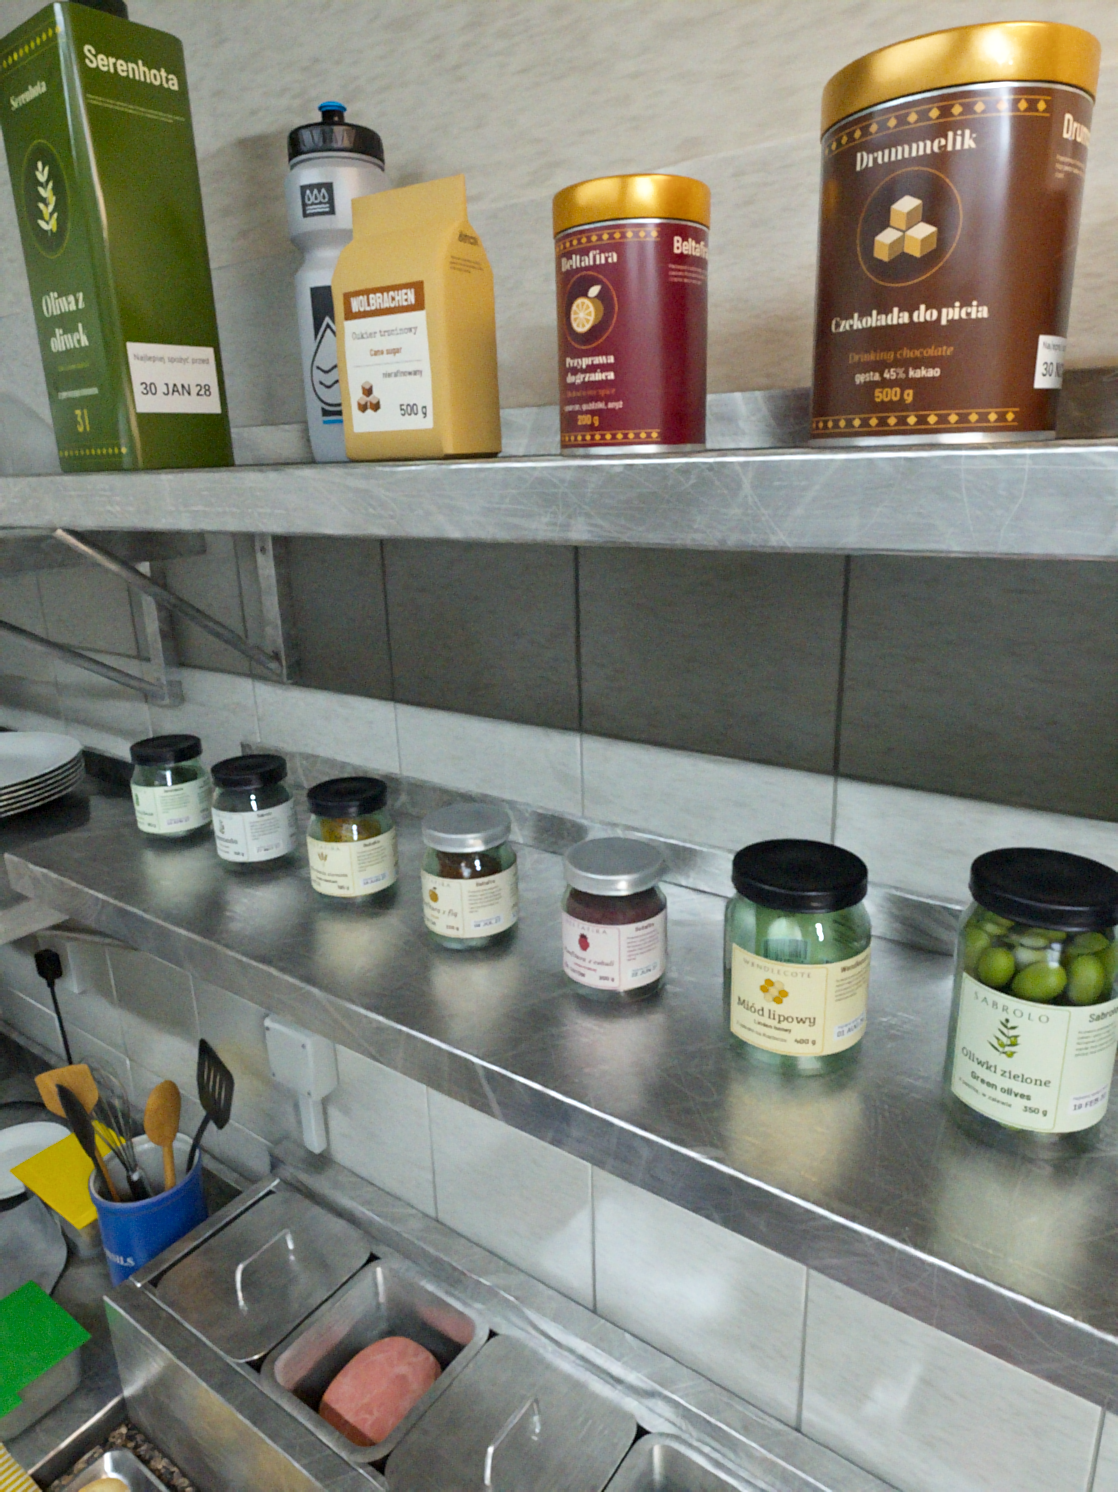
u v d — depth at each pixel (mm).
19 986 1556
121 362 675
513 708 777
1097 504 282
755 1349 800
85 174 640
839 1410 763
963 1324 380
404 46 683
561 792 770
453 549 772
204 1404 887
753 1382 811
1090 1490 653
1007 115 338
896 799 607
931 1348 697
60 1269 1183
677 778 701
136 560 907
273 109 770
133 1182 1155
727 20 552
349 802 673
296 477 483
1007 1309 367
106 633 1119
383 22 688
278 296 815
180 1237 1114
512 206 661
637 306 448
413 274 526
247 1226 1052
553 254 652
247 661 972
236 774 741
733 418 597
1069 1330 354
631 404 461
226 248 843
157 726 1105
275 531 503
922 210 353
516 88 640
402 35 682
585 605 710
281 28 744
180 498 544
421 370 540
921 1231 394
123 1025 1363
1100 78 457
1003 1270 374
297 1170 1100
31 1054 1539
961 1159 433
